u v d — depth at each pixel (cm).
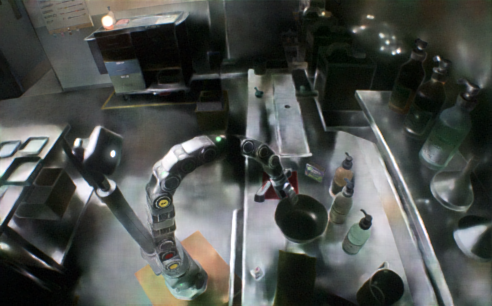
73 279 159.6
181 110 308.1
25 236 161.5
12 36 339.7
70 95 357.1
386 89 99.7
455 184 45.8
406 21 79.0
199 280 93.4
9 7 323.8
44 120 313.5
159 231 64.6
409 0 75.0
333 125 101.6
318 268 86.0
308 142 129.3
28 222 170.3
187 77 315.6
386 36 95.0
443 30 60.9
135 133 281.0
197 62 343.3
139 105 321.5
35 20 282.5
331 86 99.9
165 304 90.6
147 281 97.1
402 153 58.8
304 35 141.7
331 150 127.0
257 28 309.0
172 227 66.2
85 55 327.4
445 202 46.9
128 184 228.8
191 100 322.8
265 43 323.6
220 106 255.6
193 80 360.1
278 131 135.9
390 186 95.8
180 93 336.4
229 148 62.7
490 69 46.6
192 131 278.9
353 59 95.7
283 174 78.1
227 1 284.2
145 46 282.7
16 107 348.2
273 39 319.4
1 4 306.7
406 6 77.5
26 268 119.5
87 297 155.6
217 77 360.0
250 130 139.7
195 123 288.6
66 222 171.3
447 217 45.6
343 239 93.3
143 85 308.5
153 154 255.8
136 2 280.2
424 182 52.2
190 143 59.7
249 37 317.8
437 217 45.8
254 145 67.3
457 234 41.5
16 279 114.5
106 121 300.9
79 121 305.1
